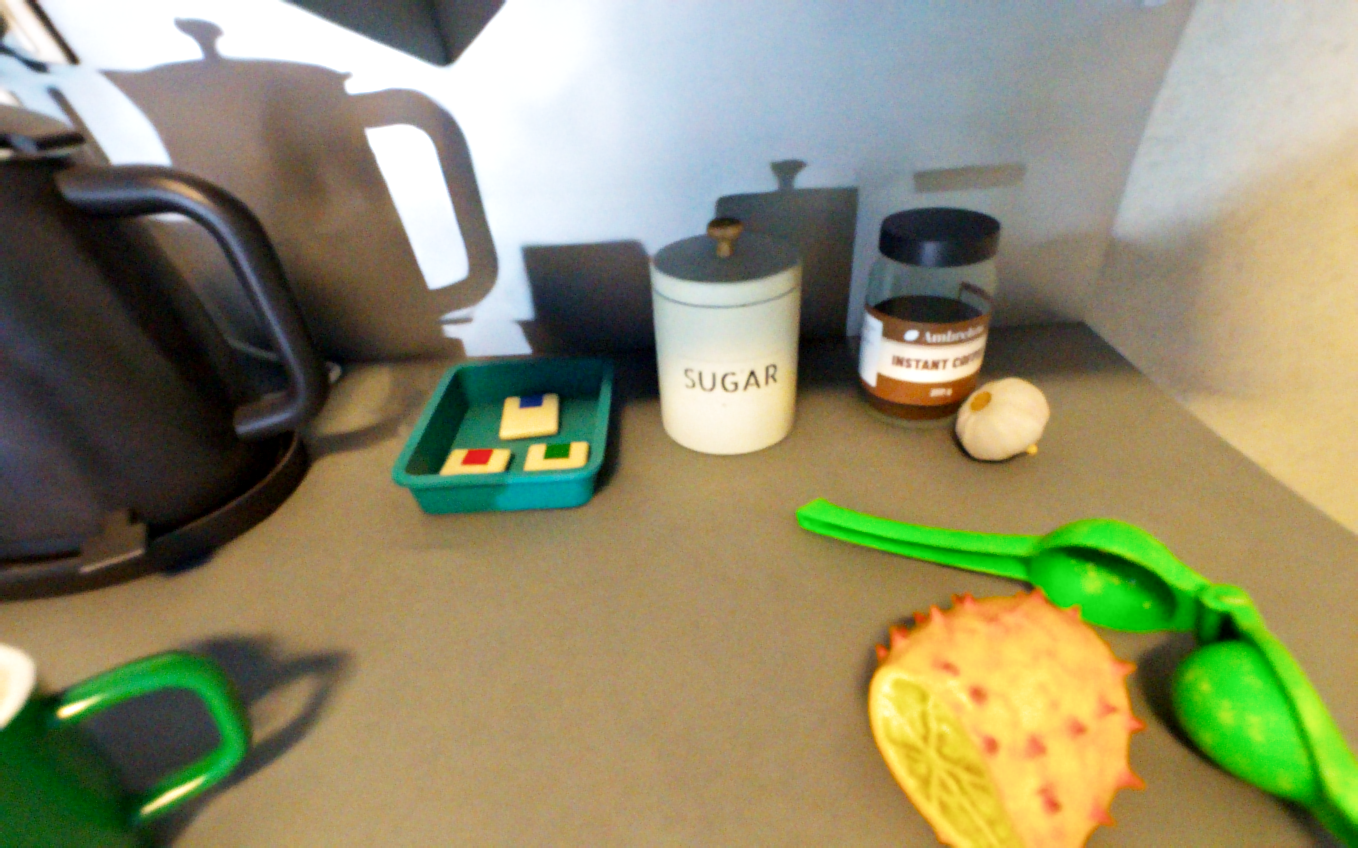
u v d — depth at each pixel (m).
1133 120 0.566
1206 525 0.430
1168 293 0.653
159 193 0.385
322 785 0.322
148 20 0.524
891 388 0.513
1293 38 0.556
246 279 0.410
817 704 0.340
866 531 0.409
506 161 0.569
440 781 0.319
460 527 0.459
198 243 0.602
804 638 0.372
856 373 0.599
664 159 0.570
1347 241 0.635
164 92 0.545
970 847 0.275
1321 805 0.280
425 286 0.624
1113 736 0.270
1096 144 0.573
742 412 0.489
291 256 0.608
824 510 0.428
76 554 0.430
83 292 0.392
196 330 0.445
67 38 0.533
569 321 0.644
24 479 0.405
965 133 0.566
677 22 0.521
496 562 0.430
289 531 0.466
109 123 0.557
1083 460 0.486
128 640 0.399
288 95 0.544
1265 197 0.612
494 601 0.404
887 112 0.556
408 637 0.387
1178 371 0.696
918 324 0.480
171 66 0.537
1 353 0.381
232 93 0.544
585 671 0.362
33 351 0.386
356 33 0.389
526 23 0.520
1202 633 0.332
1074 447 0.498
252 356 0.642
